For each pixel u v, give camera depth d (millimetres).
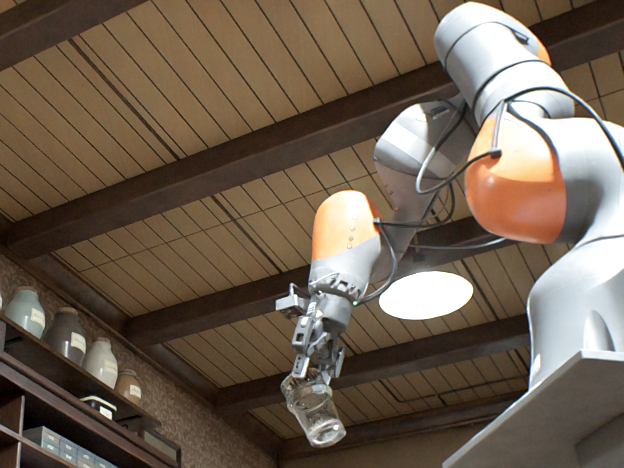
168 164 3868
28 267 4387
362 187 3983
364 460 6056
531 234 1274
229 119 3637
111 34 3278
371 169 3882
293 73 3420
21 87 3510
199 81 3464
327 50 3321
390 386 5621
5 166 3911
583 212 1237
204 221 4218
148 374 5139
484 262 4456
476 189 1291
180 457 5133
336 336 1689
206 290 4722
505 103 1363
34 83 3490
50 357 3983
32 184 4012
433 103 1657
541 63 1462
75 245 4403
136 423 4562
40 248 4204
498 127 1310
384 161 1662
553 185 1230
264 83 3467
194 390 5514
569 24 3119
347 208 1685
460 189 3983
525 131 1280
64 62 3395
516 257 4414
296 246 4372
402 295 3587
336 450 6193
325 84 3466
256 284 4615
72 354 4163
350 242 1670
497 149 1267
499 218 1275
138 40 3298
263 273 4576
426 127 1622
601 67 3366
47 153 3833
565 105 1406
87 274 4615
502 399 5677
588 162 1224
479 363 5342
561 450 1165
